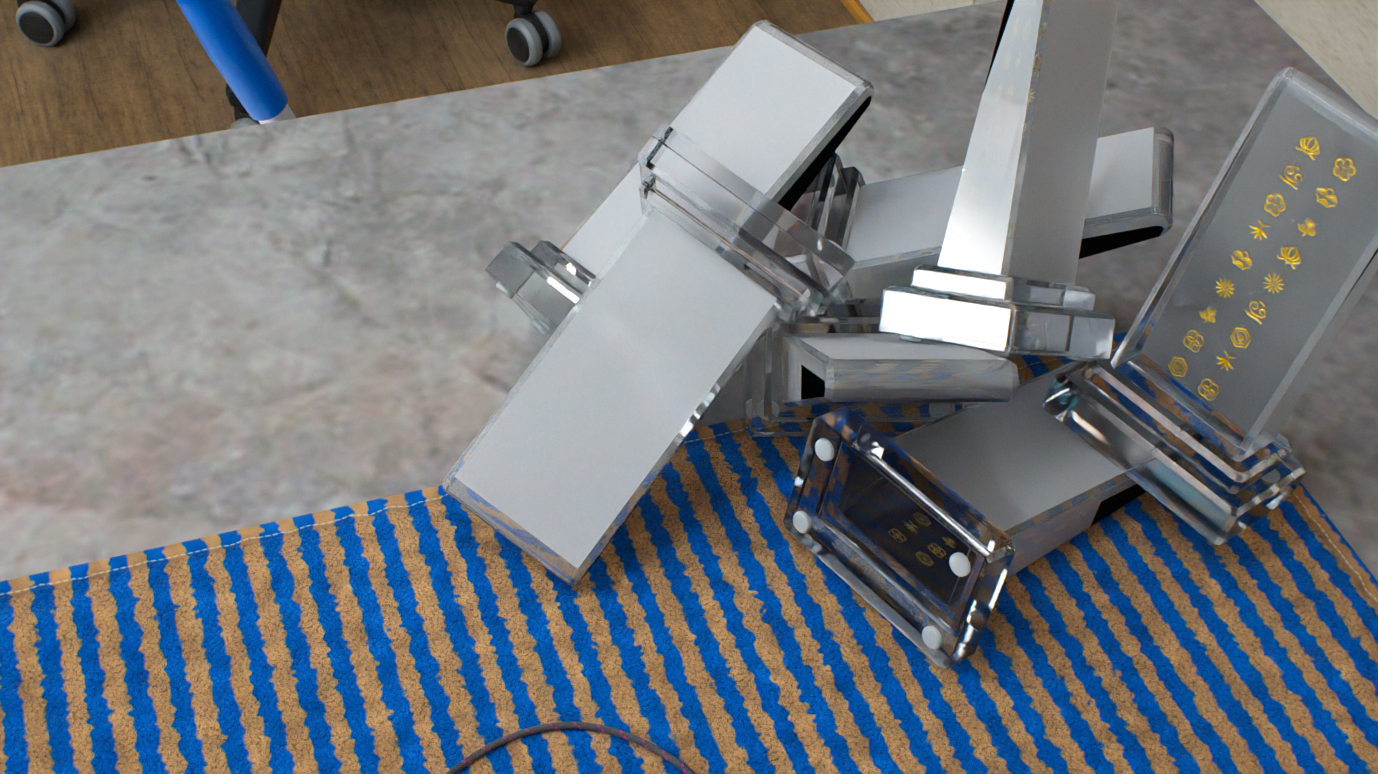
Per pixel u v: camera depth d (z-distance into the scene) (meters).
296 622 0.713
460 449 0.786
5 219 0.884
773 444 0.788
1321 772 0.678
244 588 0.724
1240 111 0.977
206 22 1.309
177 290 0.852
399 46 2.338
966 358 0.639
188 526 0.751
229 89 2.097
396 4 2.405
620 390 0.723
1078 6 0.710
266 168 0.917
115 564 0.730
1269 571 0.746
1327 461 0.797
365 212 0.896
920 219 0.800
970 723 0.689
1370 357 0.844
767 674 0.702
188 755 0.668
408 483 0.771
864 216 0.818
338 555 0.737
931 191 0.814
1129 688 0.703
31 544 0.741
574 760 0.672
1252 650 0.717
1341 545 0.757
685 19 2.401
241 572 0.729
